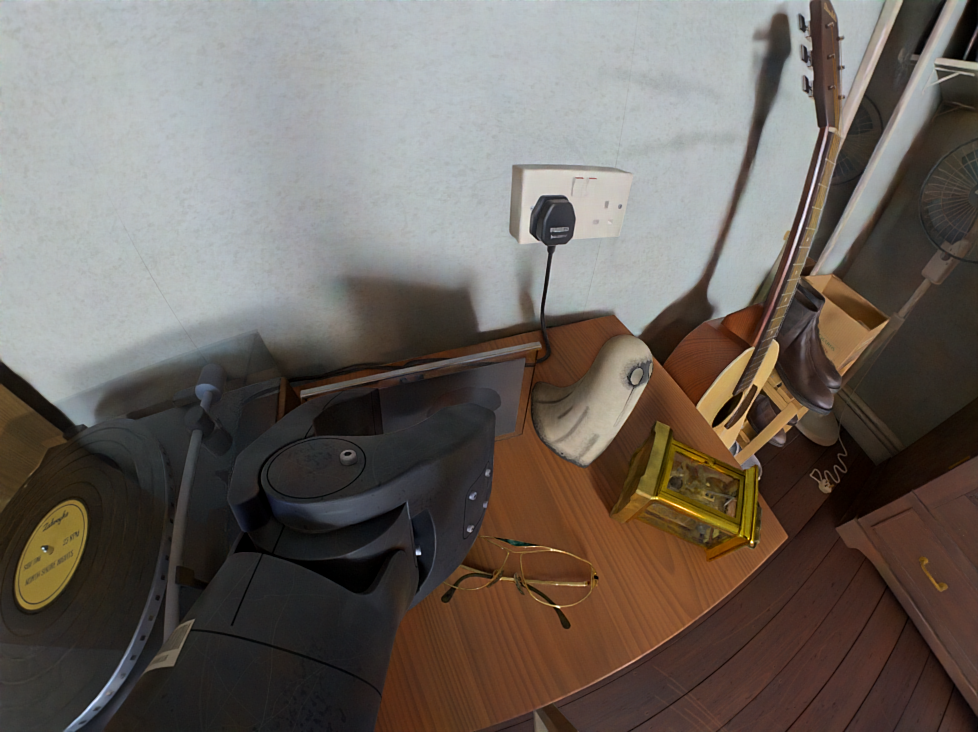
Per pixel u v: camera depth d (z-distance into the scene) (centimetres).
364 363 43.0
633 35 21.3
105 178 15.2
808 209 27.0
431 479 11.4
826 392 48.9
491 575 23.0
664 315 58.4
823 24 14.4
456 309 41.8
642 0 18.4
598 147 30.8
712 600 20.0
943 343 52.7
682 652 54.6
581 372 39.4
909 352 65.8
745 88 26.9
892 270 66.9
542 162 30.7
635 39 21.6
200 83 14.7
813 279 66.8
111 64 10.1
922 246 53.7
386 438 12.3
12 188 10.5
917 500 42.5
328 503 8.6
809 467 87.0
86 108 11.0
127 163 15.6
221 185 21.4
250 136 19.7
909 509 44.3
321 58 17.4
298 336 36.3
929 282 47.9
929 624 32.4
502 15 18.5
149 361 29.1
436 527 12.4
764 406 68.0
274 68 16.5
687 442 31.8
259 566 6.7
